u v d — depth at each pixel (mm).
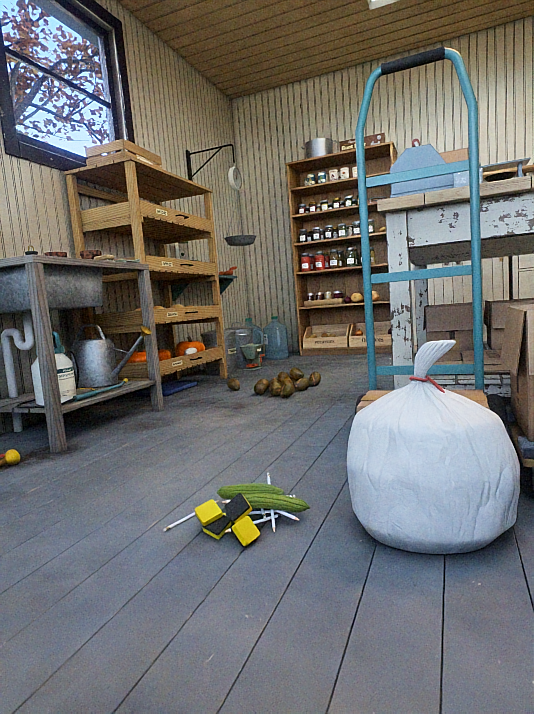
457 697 596
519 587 800
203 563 951
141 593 867
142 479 1461
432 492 867
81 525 1172
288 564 923
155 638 745
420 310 2657
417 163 1570
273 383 2582
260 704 608
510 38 3764
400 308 1591
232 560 953
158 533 1096
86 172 2599
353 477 986
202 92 4161
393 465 900
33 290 1758
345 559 925
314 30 3624
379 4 3011
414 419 897
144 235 3161
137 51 3306
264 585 861
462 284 3586
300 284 4451
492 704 583
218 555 977
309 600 808
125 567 960
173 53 3741
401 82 4103
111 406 2688
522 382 1161
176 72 3772
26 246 2391
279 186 4642
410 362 1602
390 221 1565
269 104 4570
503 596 780
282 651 695
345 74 4268
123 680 665
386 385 2662
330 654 682
